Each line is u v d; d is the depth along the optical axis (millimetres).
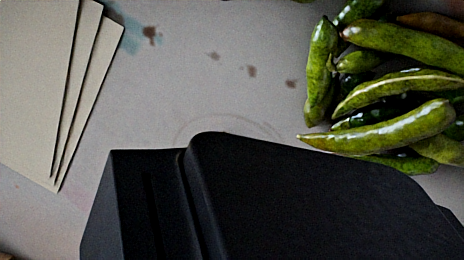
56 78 355
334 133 297
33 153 395
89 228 85
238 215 72
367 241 76
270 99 324
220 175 78
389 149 289
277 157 87
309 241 72
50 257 455
